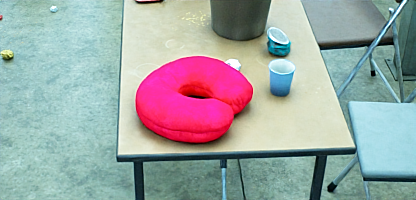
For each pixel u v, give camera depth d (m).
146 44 2.137
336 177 2.631
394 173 2.085
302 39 2.183
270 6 2.346
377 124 2.267
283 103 1.914
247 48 2.132
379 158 2.131
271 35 2.069
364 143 2.188
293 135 1.804
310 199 2.039
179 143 1.769
